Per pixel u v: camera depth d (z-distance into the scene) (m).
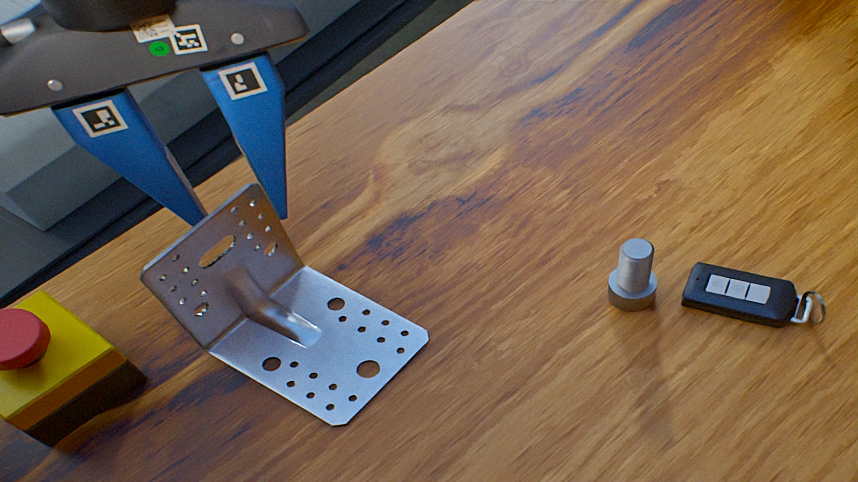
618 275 0.615
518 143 0.719
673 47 0.763
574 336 0.629
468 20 0.789
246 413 0.611
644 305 0.633
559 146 0.716
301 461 0.592
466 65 0.763
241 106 0.525
